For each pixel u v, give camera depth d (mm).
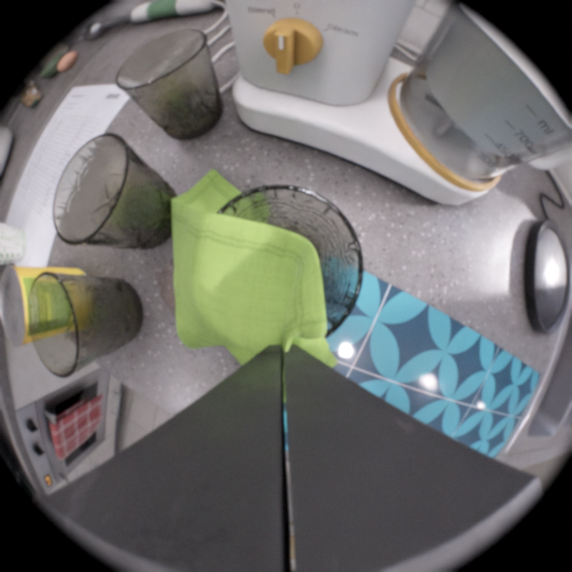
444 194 172
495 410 212
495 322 208
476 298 207
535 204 203
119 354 208
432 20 117
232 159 202
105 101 196
